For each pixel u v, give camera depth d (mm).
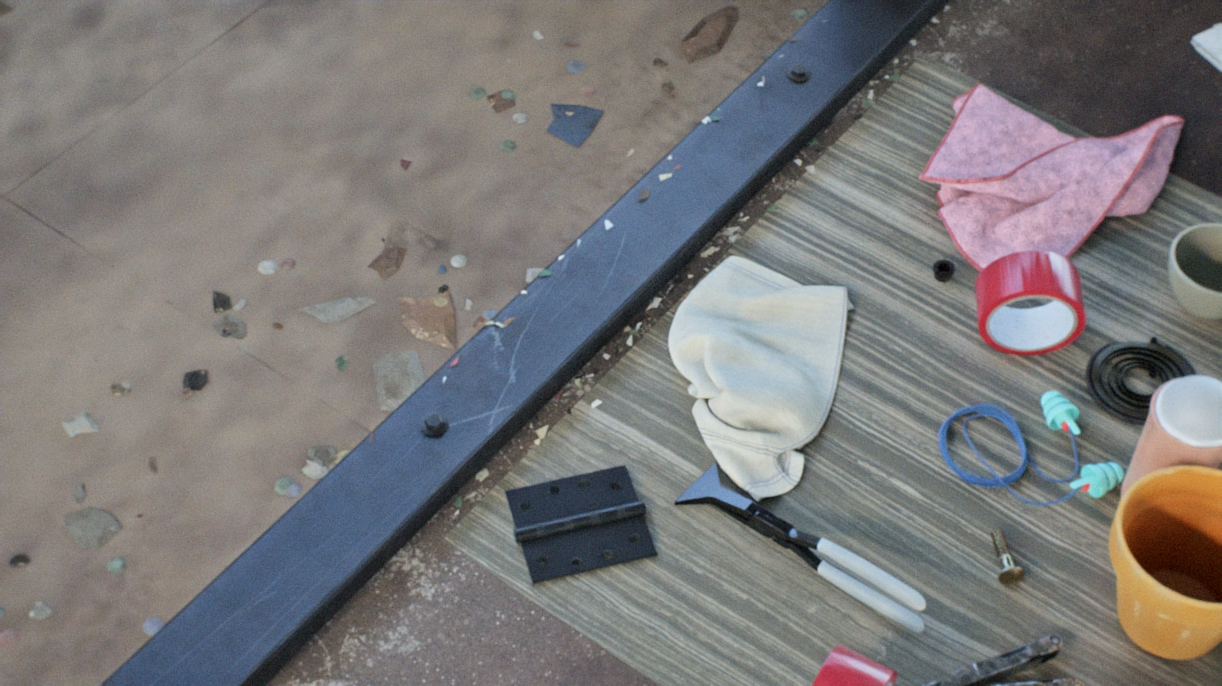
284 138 3269
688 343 1896
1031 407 1889
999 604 1750
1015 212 2037
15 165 3216
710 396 1853
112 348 2983
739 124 2073
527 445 1849
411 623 1726
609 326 1910
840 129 2121
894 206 2050
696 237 1979
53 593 2714
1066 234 2015
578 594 1747
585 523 1782
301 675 1693
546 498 1804
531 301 1915
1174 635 1670
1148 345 1931
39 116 3287
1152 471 1739
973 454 1853
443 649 1711
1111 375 1915
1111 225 2039
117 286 3060
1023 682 1702
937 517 1807
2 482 2827
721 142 2056
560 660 1706
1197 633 1658
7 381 2940
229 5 3469
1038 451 1856
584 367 1909
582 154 3261
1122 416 1878
